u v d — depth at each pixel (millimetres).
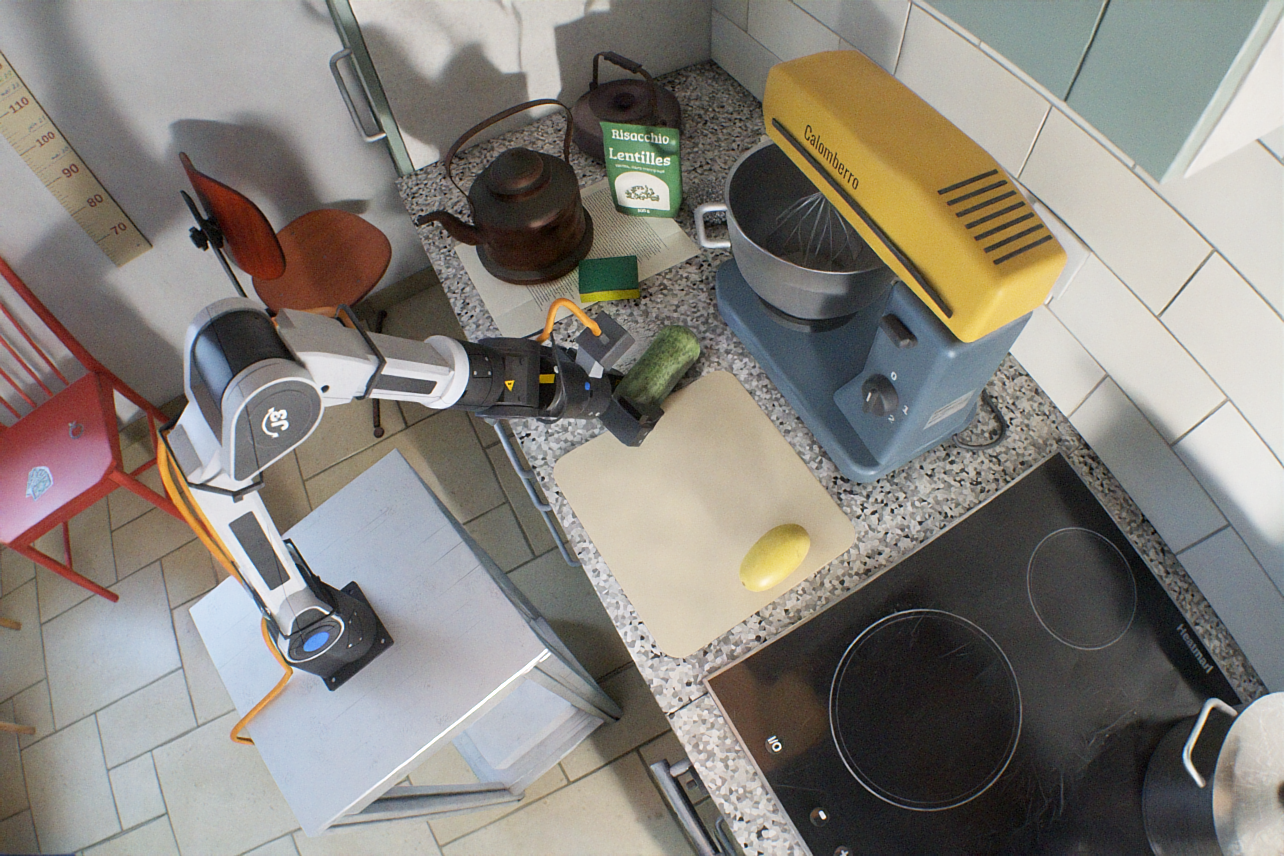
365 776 618
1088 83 243
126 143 1227
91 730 1457
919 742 630
